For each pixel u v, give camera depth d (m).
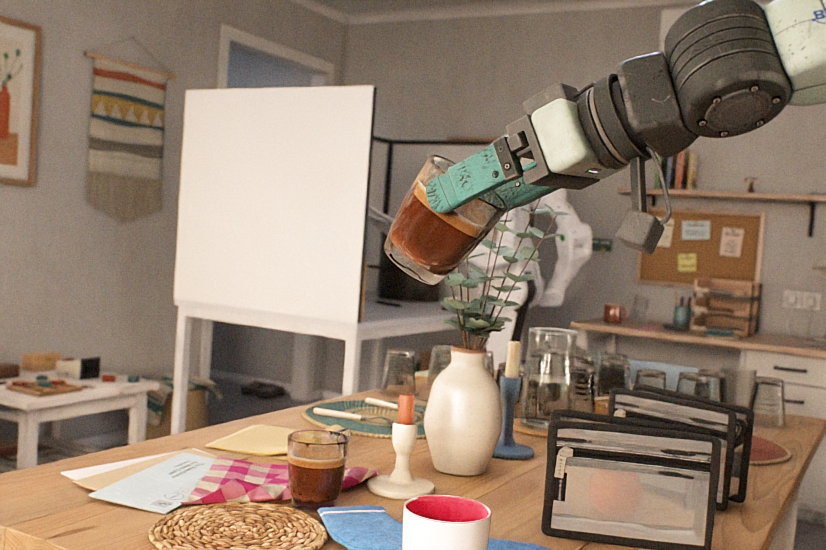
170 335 4.461
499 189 0.759
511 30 5.009
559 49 4.870
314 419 1.605
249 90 3.141
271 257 3.096
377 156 4.465
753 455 1.571
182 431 3.373
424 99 5.289
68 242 3.870
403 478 1.210
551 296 3.691
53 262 3.811
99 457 1.278
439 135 5.242
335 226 2.956
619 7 4.700
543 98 0.673
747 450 1.270
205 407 4.196
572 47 4.834
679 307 4.428
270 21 4.923
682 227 4.541
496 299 1.314
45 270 3.779
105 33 3.944
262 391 5.517
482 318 1.298
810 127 4.253
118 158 4.041
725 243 4.437
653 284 4.612
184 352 3.345
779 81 0.572
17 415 3.026
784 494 1.347
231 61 6.021
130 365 4.246
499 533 1.073
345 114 2.932
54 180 3.779
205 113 3.247
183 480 1.171
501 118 5.045
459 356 1.322
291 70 5.772
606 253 4.751
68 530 0.979
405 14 5.327
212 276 3.236
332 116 2.959
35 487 1.120
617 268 4.722
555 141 0.634
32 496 1.085
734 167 4.425
